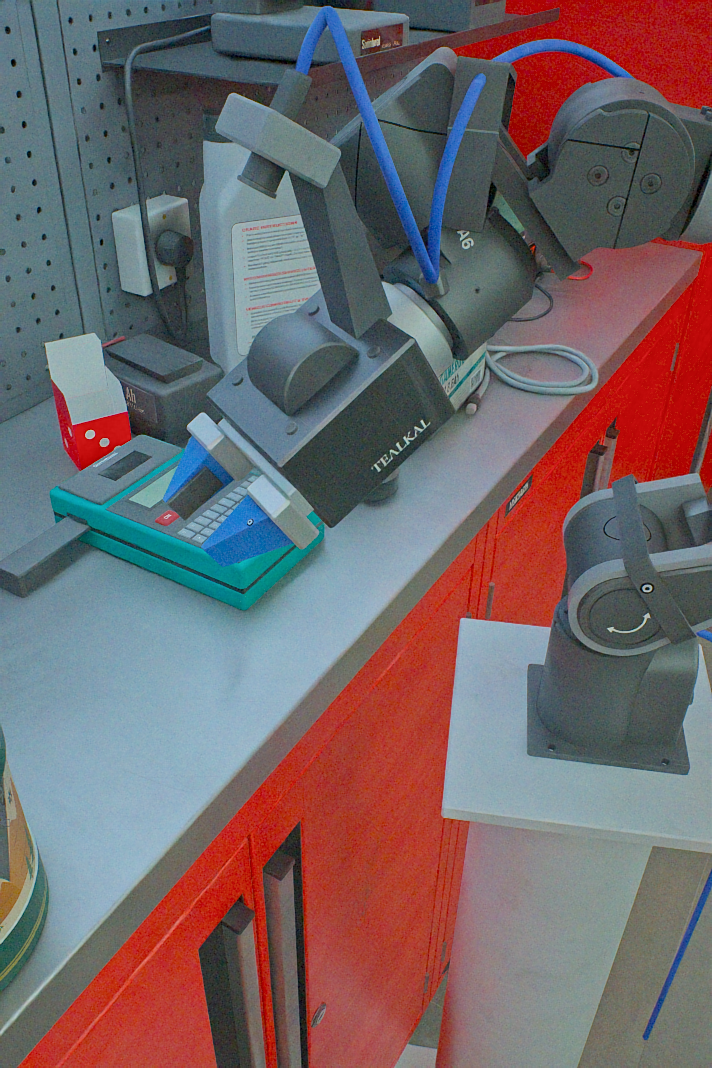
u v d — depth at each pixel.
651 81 1.286
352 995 0.979
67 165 0.878
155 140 0.967
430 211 0.406
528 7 1.321
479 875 0.669
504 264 0.420
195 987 0.620
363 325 0.414
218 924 0.662
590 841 0.583
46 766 0.564
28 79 0.811
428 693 0.870
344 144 0.396
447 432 0.908
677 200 0.383
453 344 0.445
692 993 1.436
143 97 0.933
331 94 1.213
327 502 0.424
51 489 0.742
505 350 1.041
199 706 0.607
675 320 1.359
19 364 0.905
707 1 1.203
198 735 0.586
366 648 0.685
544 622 1.223
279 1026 0.800
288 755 0.633
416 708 0.853
